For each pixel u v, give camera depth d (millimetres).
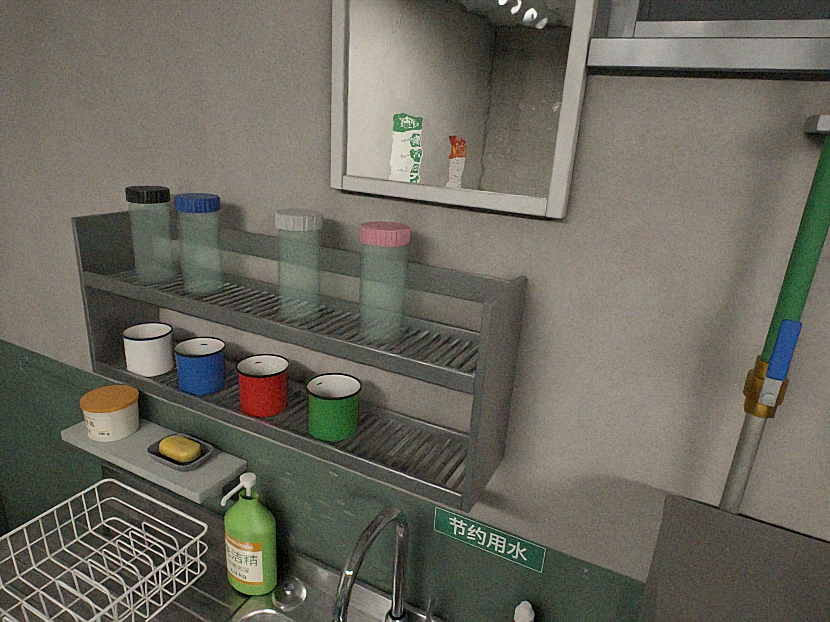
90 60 1045
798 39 552
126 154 1070
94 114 1080
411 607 1037
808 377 649
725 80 608
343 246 898
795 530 702
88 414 1165
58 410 1448
